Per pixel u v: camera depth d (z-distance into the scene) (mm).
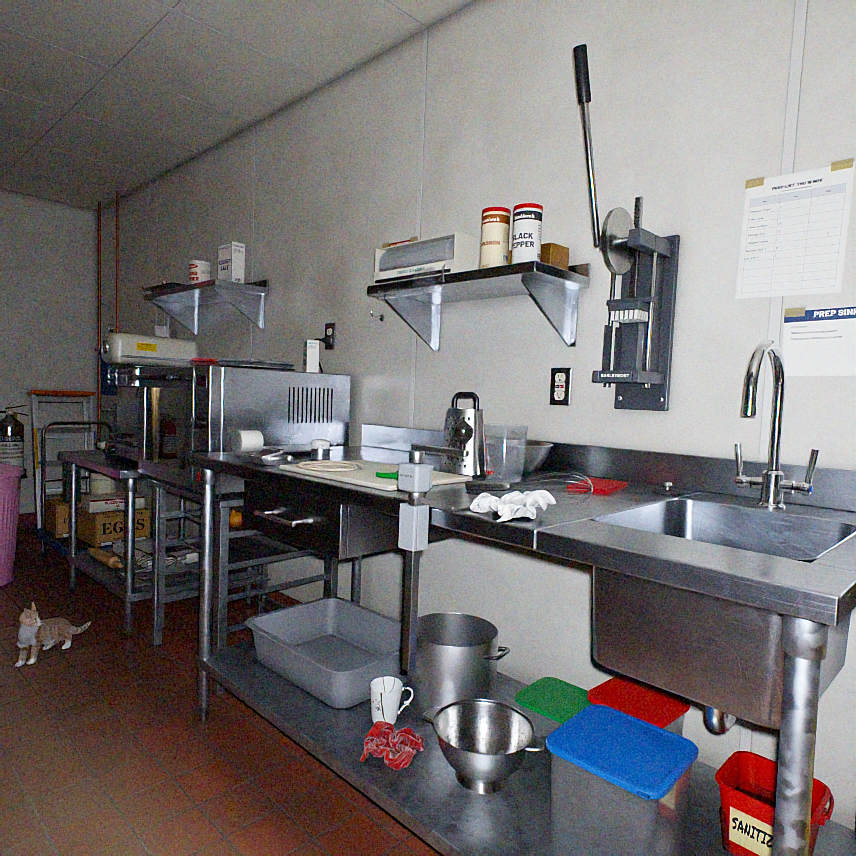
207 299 3297
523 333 1944
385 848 1504
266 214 3020
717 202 1526
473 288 1856
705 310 1550
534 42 1899
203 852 1472
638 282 1616
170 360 3251
